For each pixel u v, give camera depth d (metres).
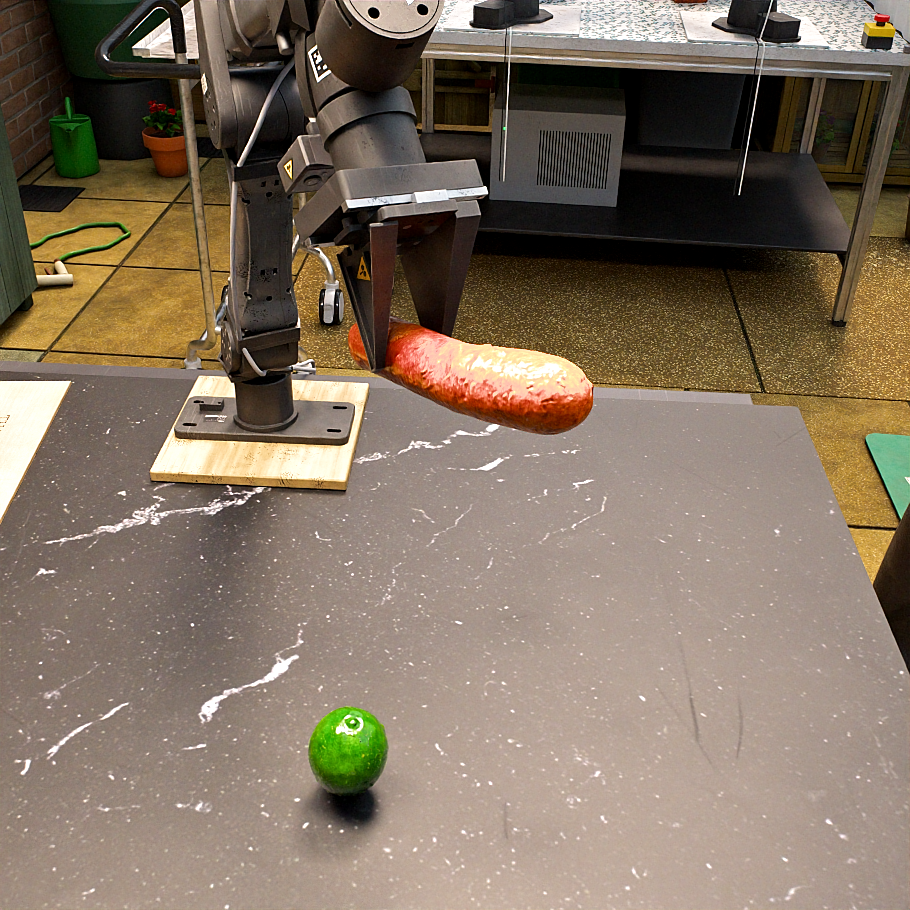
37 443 1.160
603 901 0.718
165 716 0.846
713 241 3.304
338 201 0.626
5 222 3.094
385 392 1.275
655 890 0.726
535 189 3.532
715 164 3.920
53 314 3.315
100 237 3.832
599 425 1.222
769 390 3.012
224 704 0.857
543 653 0.913
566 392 0.591
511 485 1.120
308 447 1.147
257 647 0.912
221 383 1.257
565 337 3.257
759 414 1.250
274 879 0.727
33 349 3.128
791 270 3.714
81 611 0.945
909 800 0.793
